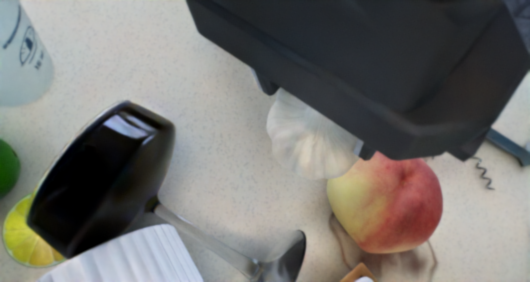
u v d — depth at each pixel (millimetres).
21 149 283
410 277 297
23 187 276
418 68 77
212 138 307
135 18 328
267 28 107
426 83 83
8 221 227
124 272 185
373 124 105
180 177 294
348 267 291
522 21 1370
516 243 318
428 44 70
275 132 190
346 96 102
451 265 304
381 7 70
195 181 295
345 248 296
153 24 329
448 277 301
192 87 317
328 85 104
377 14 72
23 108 292
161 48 323
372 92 96
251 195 298
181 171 296
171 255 209
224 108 316
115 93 306
